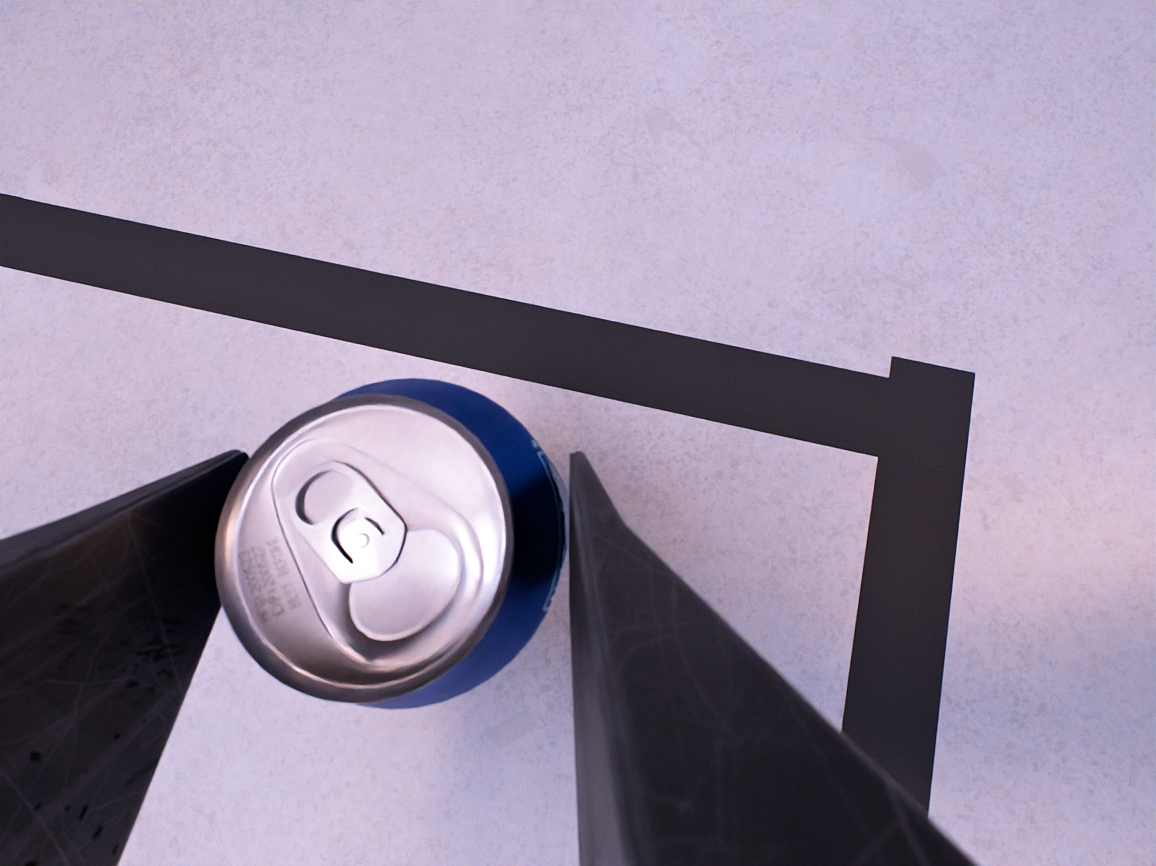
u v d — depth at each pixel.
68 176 0.223
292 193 0.218
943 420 0.193
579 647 0.060
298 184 0.219
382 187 0.217
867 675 0.180
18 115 0.229
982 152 0.211
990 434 0.192
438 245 0.212
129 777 0.068
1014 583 0.183
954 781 0.174
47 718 0.058
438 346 0.204
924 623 0.182
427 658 0.072
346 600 0.074
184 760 0.182
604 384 0.200
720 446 0.195
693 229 0.210
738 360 0.200
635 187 0.214
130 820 0.069
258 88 0.227
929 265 0.204
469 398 0.089
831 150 0.213
